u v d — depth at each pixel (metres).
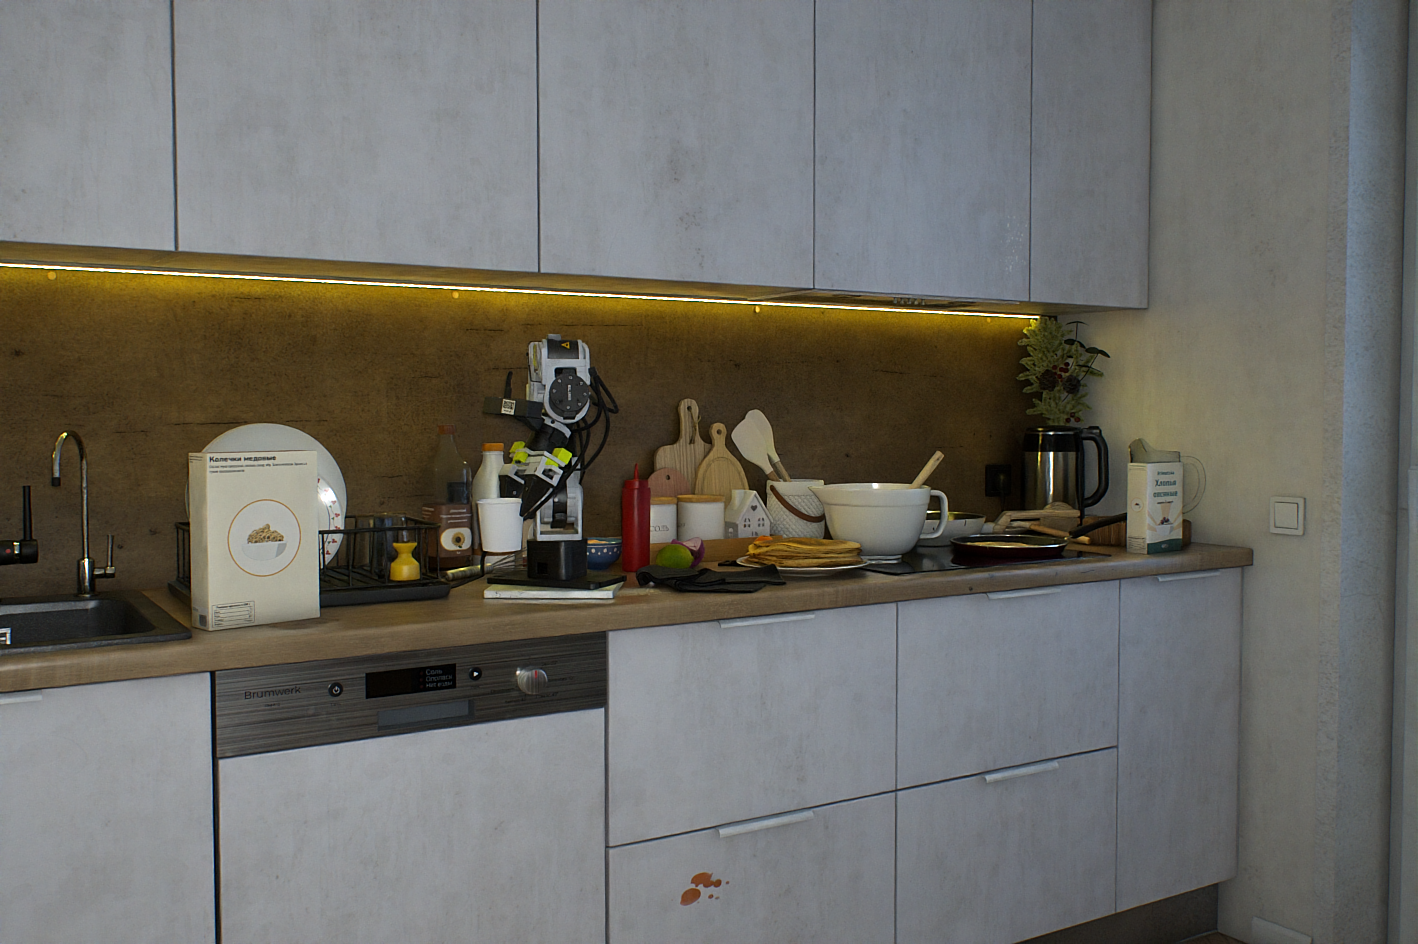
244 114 2.024
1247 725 2.938
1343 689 2.756
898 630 2.405
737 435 2.822
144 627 1.908
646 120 2.397
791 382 2.952
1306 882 2.822
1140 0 3.083
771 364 2.922
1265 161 2.864
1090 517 3.111
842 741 2.344
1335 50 2.714
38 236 1.881
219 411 2.302
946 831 2.486
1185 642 2.835
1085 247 3.017
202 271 2.254
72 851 1.684
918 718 2.438
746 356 2.885
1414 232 2.788
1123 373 3.213
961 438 3.231
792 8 2.559
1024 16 2.888
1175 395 3.083
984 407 3.268
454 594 2.197
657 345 2.765
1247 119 2.900
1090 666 2.679
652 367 2.761
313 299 2.382
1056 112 2.951
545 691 2.027
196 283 2.274
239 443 2.202
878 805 2.394
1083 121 2.998
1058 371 3.302
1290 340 2.823
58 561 2.176
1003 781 2.560
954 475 3.223
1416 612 2.784
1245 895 2.953
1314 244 2.770
